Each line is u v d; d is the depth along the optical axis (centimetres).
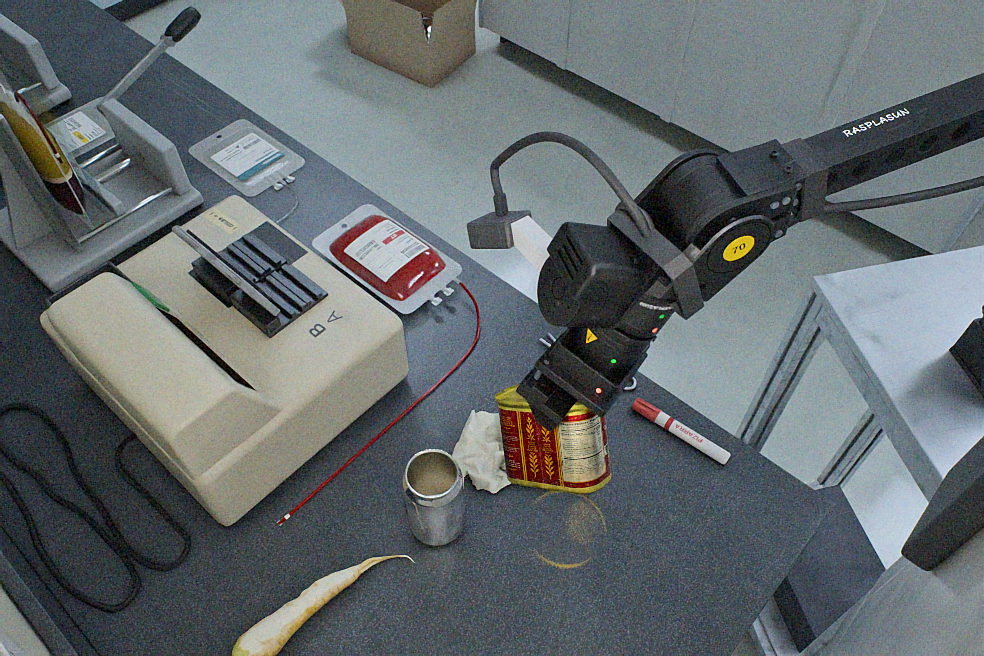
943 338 107.1
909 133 55.5
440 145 272.2
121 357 79.1
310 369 89.1
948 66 192.0
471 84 293.8
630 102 286.8
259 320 90.6
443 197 256.1
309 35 314.2
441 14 271.6
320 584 84.6
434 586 86.9
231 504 87.0
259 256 99.1
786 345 125.1
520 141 60.4
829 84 216.0
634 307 59.7
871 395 105.6
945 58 191.4
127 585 87.1
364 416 100.4
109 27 155.7
